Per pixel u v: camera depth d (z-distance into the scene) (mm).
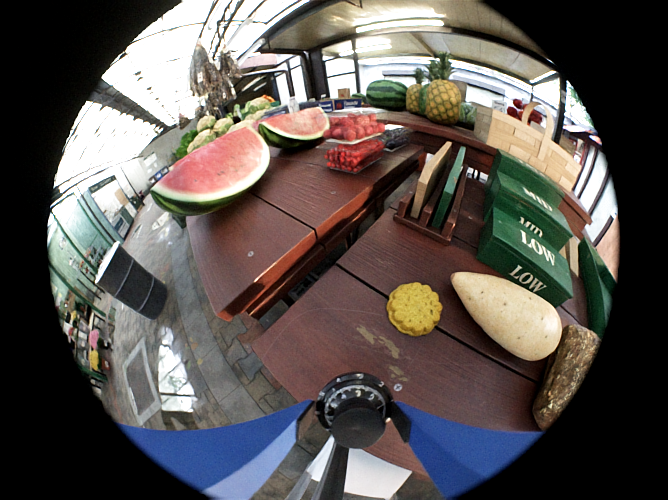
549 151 118
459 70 2128
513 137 181
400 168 295
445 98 286
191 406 443
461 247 185
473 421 50
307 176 279
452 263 172
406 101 546
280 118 335
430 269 173
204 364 688
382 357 120
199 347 768
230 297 133
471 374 86
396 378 105
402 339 128
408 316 131
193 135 1159
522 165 149
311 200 222
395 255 193
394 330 135
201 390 552
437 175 221
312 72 2065
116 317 785
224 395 564
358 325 144
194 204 158
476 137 293
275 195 247
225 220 223
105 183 1524
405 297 143
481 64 911
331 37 1223
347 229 244
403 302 140
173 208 145
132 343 634
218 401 526
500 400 52
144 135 3346
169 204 136
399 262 185
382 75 3894
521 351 58
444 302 143
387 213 246
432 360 108
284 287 189
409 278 170
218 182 192
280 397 595
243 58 1007
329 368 119
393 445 59
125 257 647
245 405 540
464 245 187
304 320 153
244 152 254
